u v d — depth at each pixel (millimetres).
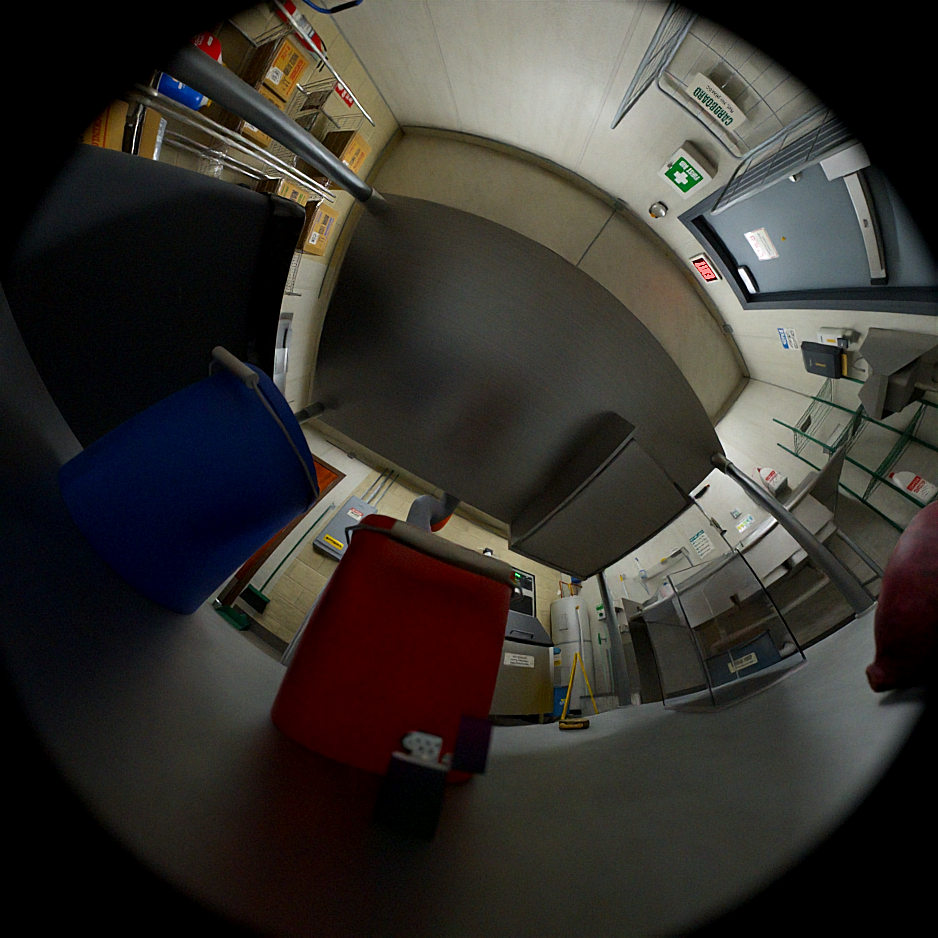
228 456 123
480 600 170
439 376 481
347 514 2012
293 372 1932
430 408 534
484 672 123
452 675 112
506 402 490
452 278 340
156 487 56
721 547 1046
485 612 163
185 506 80
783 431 603
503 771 65
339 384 530
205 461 101
